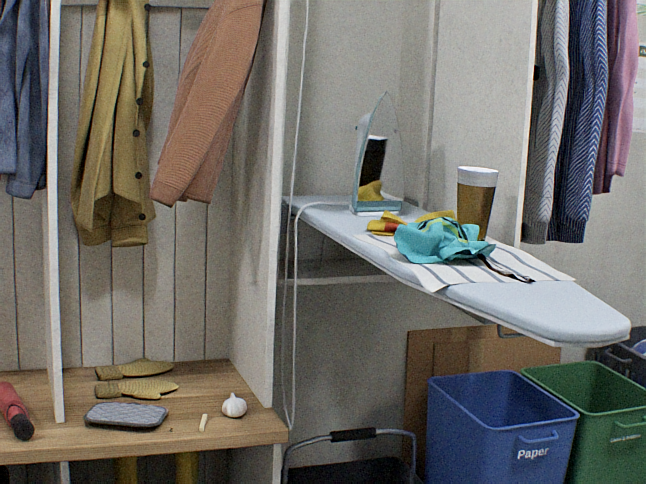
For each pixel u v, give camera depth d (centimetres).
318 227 199.5
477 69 200.2
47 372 218.2
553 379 261.2
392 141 202.4
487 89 196.9
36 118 177.6
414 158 229.7
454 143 211.6
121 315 224.7
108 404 198.7
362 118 208.9
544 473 223.8
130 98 200.2
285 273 217.7
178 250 226.0
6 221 209.4
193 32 214.7
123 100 199.7
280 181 212.4
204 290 230.8
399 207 207.7
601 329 128.8
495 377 253.7
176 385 212.1
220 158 193.6
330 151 234.4
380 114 199.9
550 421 219.6
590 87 197.5
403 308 253.5
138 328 227.0
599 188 213.3
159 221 222.7
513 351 267.7
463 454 227.1
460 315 260.5
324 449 255.2
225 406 199.0
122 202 208.6
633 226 275.5
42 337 218.8
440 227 165.1
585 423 226.2
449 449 234.5
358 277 225.0
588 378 265.6
